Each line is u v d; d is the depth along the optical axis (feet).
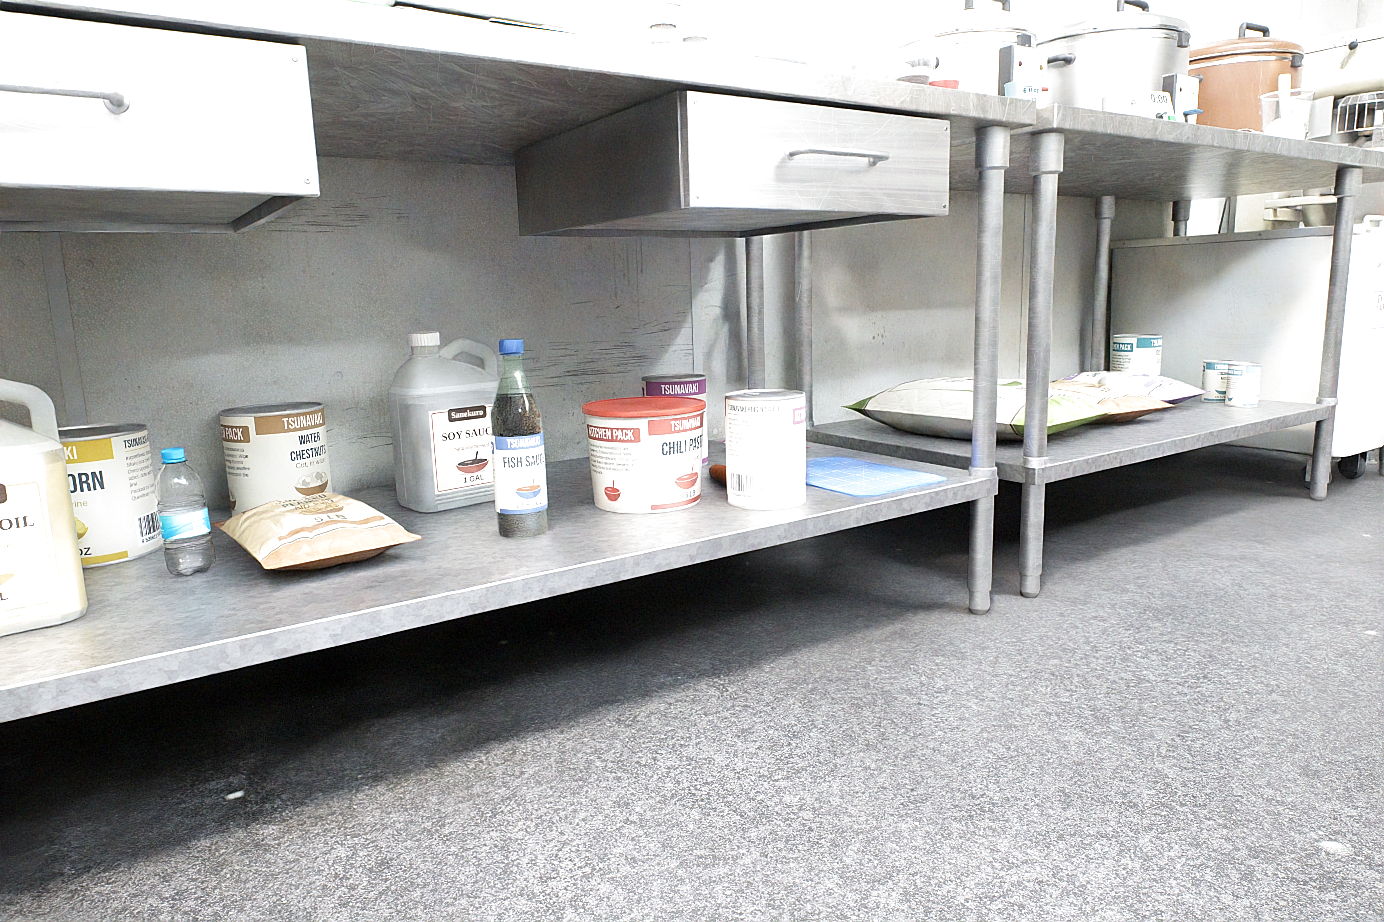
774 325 7.308
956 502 5.124
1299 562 6.233
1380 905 2.839
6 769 3.950
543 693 4.542
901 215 4.903
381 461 5.691
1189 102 6.979
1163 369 9.192
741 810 3.466
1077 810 3.398
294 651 3.205
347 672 4.875
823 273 7.526
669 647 5.081
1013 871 3.058
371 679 4.774
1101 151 6.007
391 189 5.508
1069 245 9.337
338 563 3.806
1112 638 5.015
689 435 4.662
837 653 4.926
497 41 3.224
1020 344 9.089
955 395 6.487
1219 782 3.556
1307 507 7.690
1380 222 8.073
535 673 4.786
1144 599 5.608
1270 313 8.290
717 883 3.043
